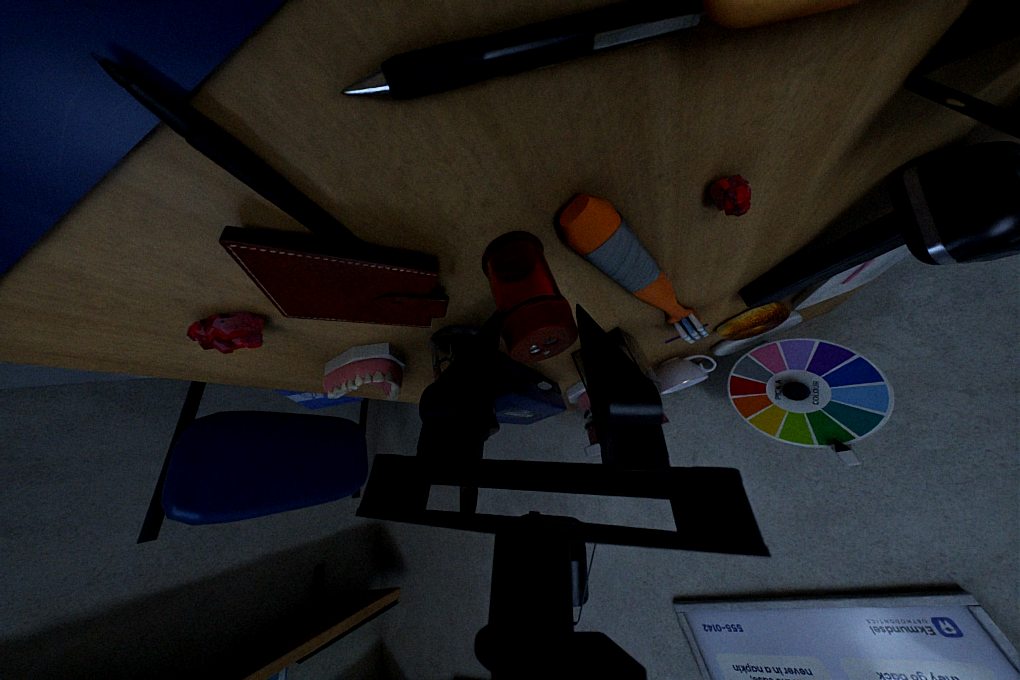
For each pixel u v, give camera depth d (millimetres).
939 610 411
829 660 454
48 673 532
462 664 805
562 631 79
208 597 724
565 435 812
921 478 453
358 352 219
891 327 514
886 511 464
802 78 126
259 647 734
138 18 67
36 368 249
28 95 73
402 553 1051
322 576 925
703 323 409
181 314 151
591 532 77
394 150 109
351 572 1008
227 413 582
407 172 117
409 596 978
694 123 131
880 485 474
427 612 919
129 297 134
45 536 586
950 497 434
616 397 98
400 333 223
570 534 76
